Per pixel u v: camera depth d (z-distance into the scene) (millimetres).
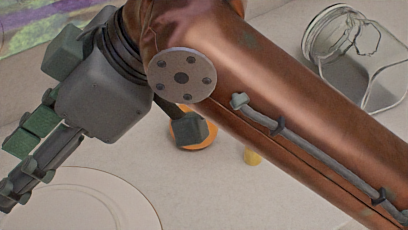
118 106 643
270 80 560
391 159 609
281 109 563
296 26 1399
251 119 555
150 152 1187
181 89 550
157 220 1096
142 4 587
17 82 1180
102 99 638
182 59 533
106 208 1084
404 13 1431
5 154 1177
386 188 603
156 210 1112
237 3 580
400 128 1233
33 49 1161
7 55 1145
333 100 600
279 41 1369
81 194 1100
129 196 1117
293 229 1095
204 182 1149
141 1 586
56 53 652
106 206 1085
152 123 1228
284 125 558
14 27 1122
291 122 568
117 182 1137
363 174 595
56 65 659
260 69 557
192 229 1091
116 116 650
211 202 1124
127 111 646
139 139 1204
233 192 1138
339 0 1453
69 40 653
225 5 568
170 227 1093
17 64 1160
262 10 1413
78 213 1077
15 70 1164
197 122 678
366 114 623
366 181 597
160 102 678
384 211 614
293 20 1410
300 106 570
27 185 712
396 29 1399
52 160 691
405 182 610
